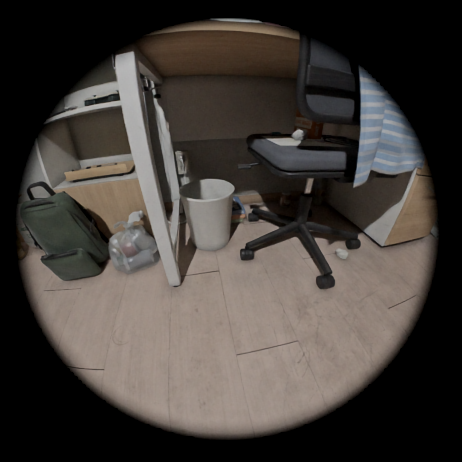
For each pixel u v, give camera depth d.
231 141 1.001
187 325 0.551
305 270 0.731
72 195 0.696
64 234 0.584
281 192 1.234
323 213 1.112
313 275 0.708
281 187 1.219
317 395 0.381
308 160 0.448
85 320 0.548
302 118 0.681
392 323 0.514
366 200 0.873
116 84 0.735
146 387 0.404
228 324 0.554
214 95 0.800
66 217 0.553
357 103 0.355
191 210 0.712
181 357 0.472
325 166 0.459
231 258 0.796
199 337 0.520
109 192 0.723
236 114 0.863
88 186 0.691
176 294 0.647
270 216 0.918
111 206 0.758
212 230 0.759
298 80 0.321
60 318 0.543
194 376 0.433
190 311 0.591
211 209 0.694
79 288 0.658
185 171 1.014
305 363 0.450
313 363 0.449
